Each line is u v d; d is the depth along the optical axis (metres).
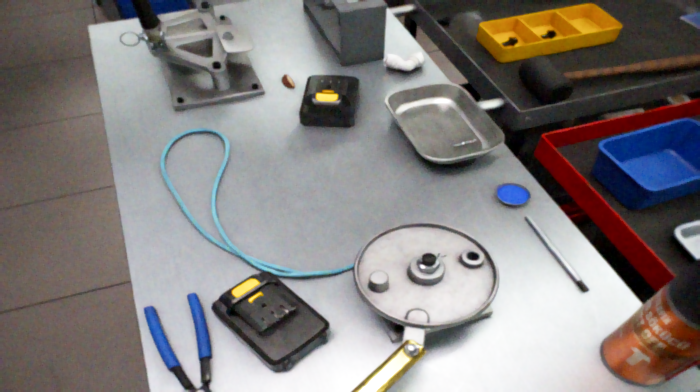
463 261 0.576
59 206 1.828
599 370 0.553
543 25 1.105
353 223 0.679
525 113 0.880
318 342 0.568
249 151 0.765
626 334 0.510
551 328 0.584
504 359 0.562
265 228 0.675
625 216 0.787
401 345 0.516
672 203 0.802
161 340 0.565
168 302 0.608
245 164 0.748
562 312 0.597
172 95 0.832
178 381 0.549
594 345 0.571
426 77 0.872
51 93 2.222
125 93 0.851
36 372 1.451
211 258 0.647
